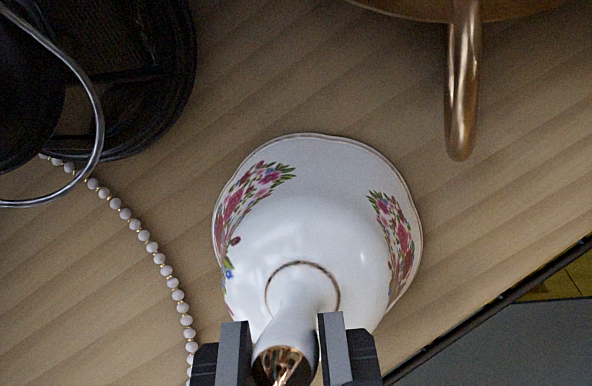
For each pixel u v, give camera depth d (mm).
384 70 302
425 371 743
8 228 323
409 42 298
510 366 742
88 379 349
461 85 253
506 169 316
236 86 304
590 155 314
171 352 344
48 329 340
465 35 249
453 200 321
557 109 308
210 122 308
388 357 346
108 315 338
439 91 305
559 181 318
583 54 300
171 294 335
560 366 743
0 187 317
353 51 299
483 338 731
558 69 302
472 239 327
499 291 335
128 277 332
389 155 314
